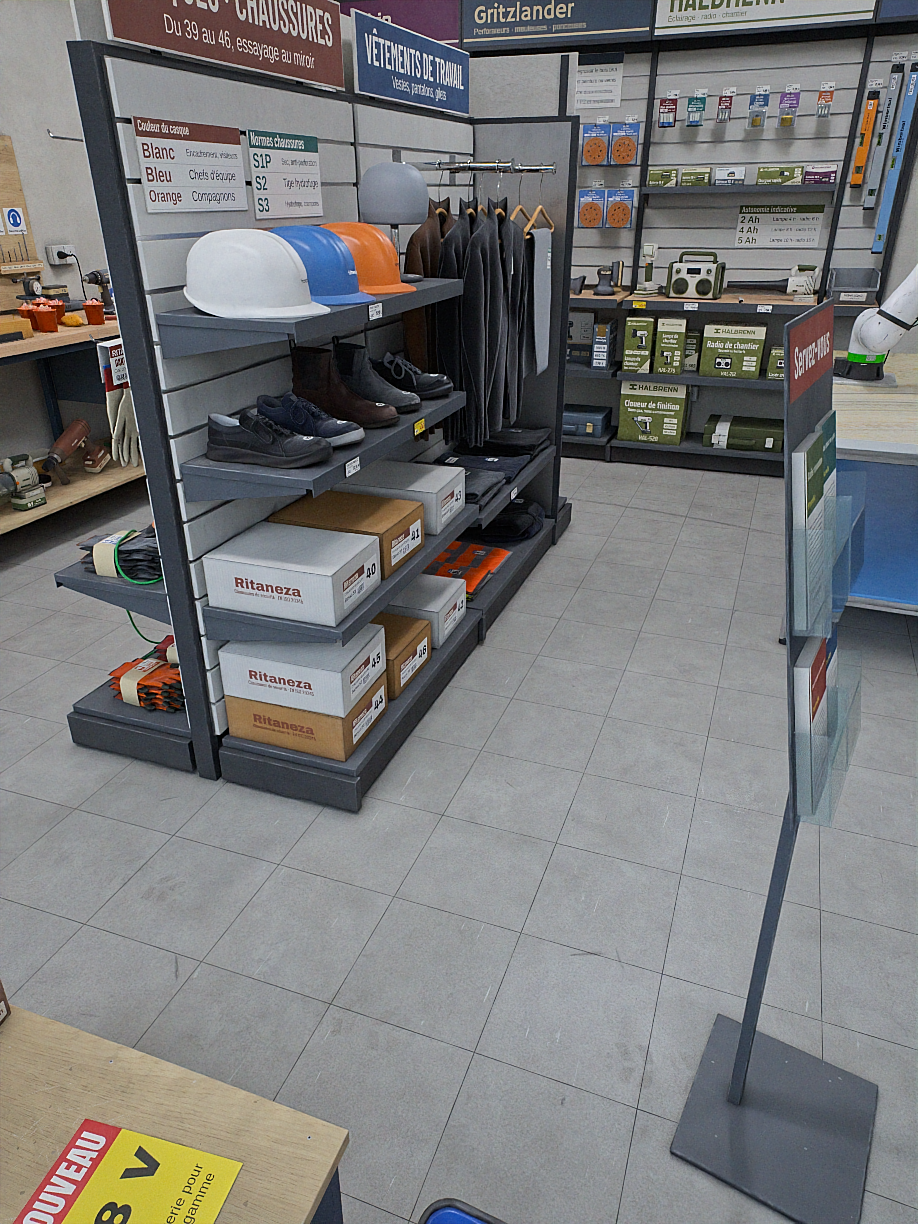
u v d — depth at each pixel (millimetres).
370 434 2173
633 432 4933
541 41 4456
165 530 2003
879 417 2888
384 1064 1574
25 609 3271
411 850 2075
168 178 1769
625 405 4885
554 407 3599
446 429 2792
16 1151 1023
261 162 2051
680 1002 1693
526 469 3338
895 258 4488
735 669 2858
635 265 4866
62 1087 1091
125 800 2250
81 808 2223
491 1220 1121
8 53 3970
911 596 2825
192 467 1927
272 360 2238
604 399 5305
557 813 2197
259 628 2064
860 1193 1374
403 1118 1486
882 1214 1359
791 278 4402
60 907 1920
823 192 4445
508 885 1971
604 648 2989
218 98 1884
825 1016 1669
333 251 1929
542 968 1764
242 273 1719
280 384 2274
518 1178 1399
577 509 4295
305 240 1916
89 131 1648
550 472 3726
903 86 4177
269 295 1737
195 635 2126
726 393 5044
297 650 2160
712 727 2550
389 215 2307
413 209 2305
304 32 2159
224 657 2165
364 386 2394
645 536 3957
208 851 2075
